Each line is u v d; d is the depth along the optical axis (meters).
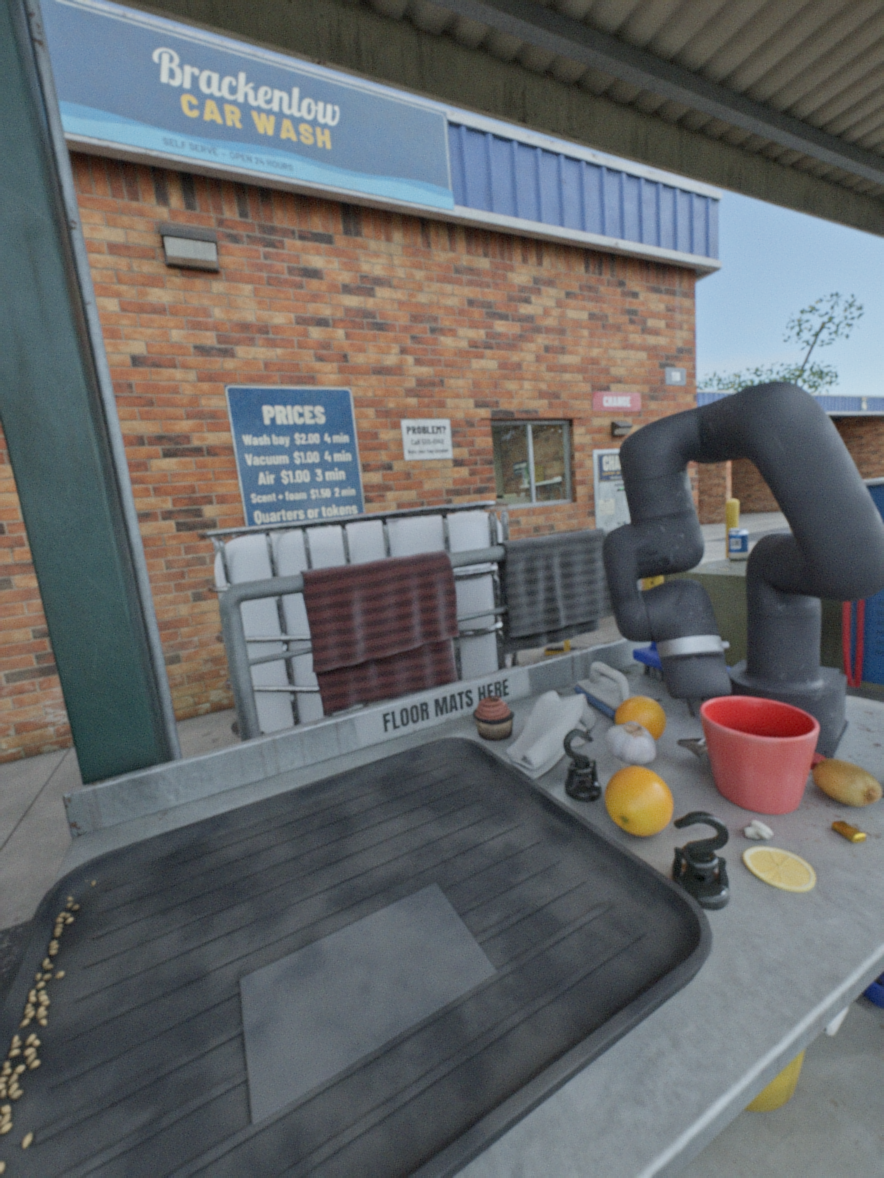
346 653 1.002
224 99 2.591
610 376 4.192
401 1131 0.260
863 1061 0.649
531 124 1.733
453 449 3.594
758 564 0.609
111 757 0.596
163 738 0.684
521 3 1.462
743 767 0.479
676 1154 0.245
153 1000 0.349
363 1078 0.286
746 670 0.660
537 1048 0.292
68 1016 0.344
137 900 0.450
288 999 0.337
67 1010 0.348
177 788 0.610
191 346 2.787
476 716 0.707
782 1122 0.596
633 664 0.956
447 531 1.526
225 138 2.610
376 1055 0.297
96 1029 0.332
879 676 1.131
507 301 3.671
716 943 0.353
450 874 0.441
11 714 2.590
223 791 0.637
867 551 0.479
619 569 0.620
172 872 0.483
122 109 2.405
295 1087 0.283
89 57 2.330
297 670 1.810
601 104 1.857
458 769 0.622
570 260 3.887
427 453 3.501
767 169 2.314
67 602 0.561
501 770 0.595
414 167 3.079
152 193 2.635
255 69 2.640
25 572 2.556
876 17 1.660
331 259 3.079
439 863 0.456
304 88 2.756
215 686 3.028
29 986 0.367
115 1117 0.279
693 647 0.586
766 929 0.360
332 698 1.051
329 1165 0.249
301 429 3.098
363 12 1.448
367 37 1.460
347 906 0.415
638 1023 0.297
